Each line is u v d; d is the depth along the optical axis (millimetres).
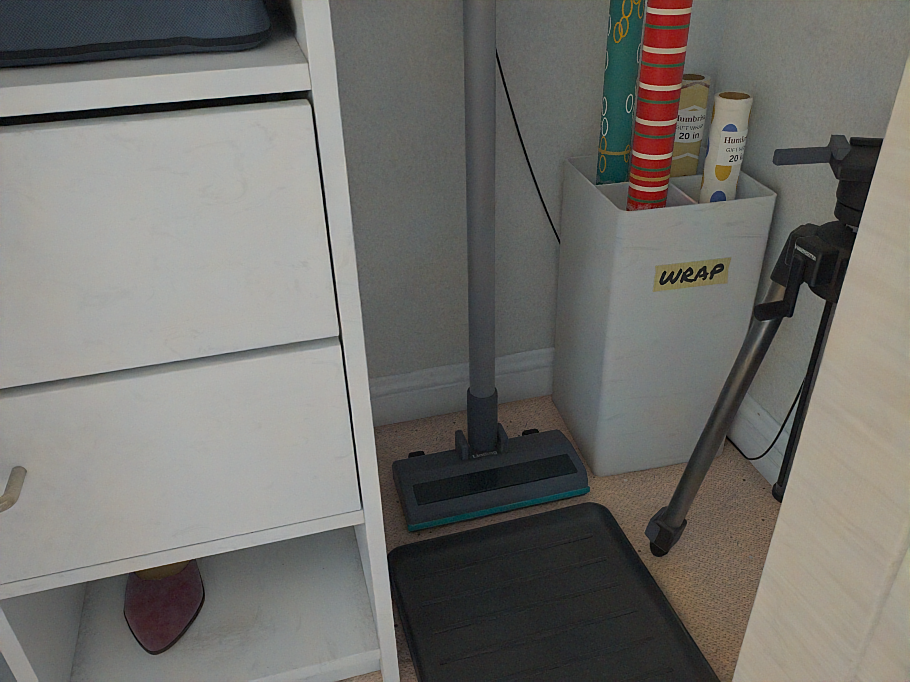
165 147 458
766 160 970
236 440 580
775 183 960
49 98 432
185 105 830
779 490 769
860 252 319
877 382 325
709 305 950
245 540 639
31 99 430
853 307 328
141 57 483
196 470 584
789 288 634
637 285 911
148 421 551
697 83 928
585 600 888
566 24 953
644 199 886
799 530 392
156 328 516
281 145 476
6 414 519
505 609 880
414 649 830
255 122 464
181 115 455
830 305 652
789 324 978
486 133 804
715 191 911
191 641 770
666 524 904
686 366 995
